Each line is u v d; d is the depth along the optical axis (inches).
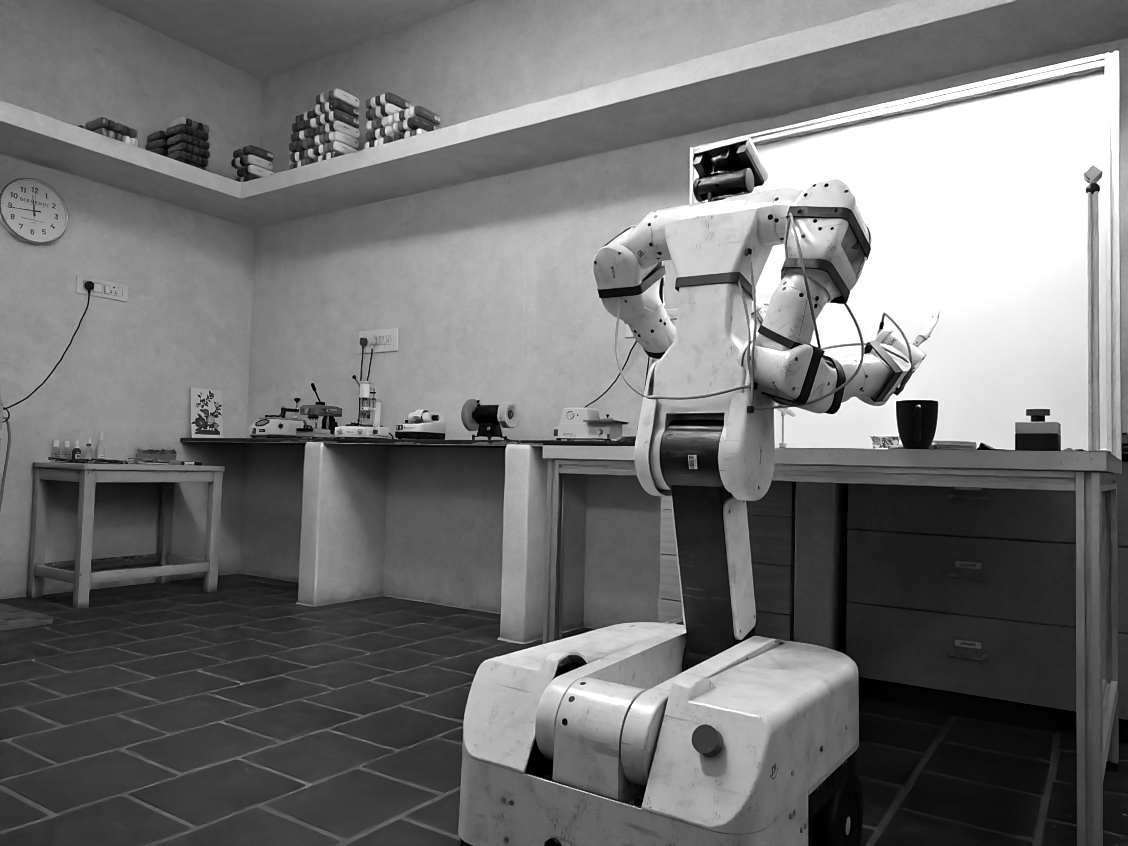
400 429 150.84
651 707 46.09
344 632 131.68
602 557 140.15
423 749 79.36
